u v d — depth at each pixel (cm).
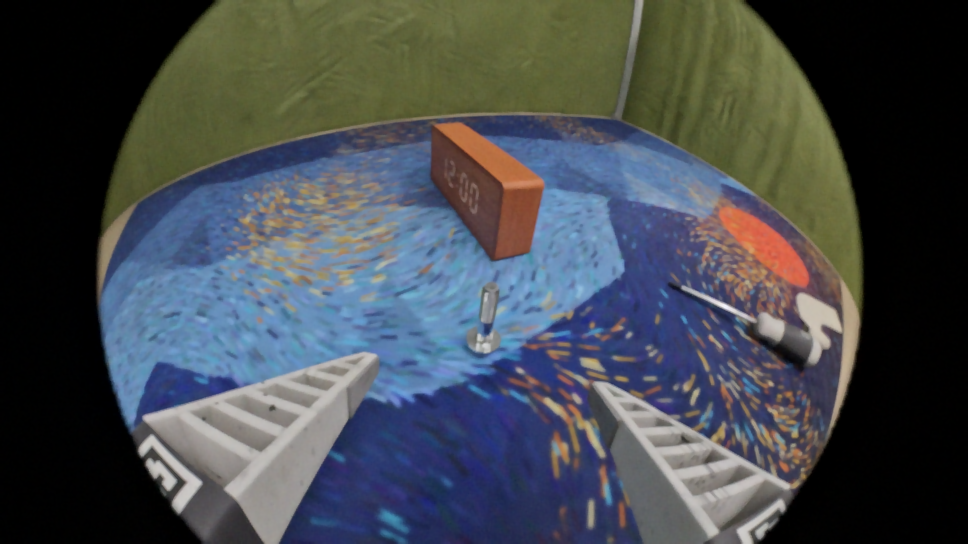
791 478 10.6
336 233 28.9
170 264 23.1
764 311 25.7
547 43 66.7
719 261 32.0
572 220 34.5
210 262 24.1
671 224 37.3
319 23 40.6
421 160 44.2
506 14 56.9
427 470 14.3
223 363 16.7
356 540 10.8
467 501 13.2
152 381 13.4
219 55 32.4
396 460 14.5
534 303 24.2
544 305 24.1
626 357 20.8
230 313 20.0
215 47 30.3
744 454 14.2
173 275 22.0
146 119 26.6
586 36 69.2
